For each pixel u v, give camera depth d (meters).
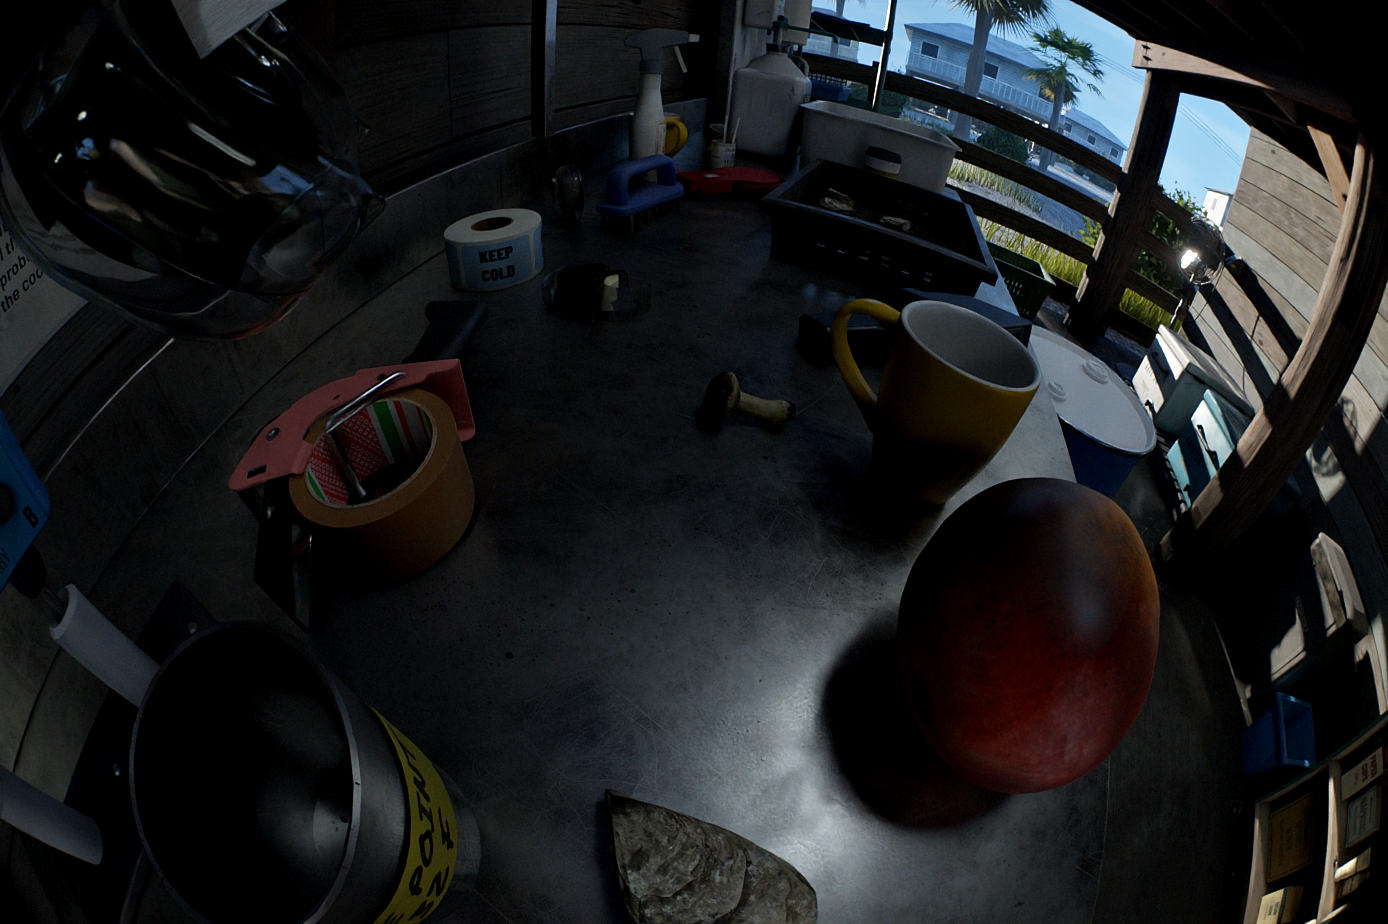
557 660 0.233
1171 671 1.093
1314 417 0.642
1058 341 0.903
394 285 0.477
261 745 0.133
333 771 0.174
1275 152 0.827
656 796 0.194
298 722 0.147
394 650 0.225
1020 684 0.135
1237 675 1.041
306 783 0.158
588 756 0.204
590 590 0.259
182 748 0.093
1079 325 2.528
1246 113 0.890
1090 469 0.697
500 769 0.195
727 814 0.191
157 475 0.260
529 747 0.204
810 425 0.355
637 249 0.540
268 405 0.341
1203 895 0.545
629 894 0.144
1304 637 0.727
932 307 0.278
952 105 2.152
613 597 0.258
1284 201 0.914
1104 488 0.719
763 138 0.899
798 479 0.320
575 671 0.230
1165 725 0.972
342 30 0.298
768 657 0.242
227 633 0.106
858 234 0.490
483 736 0.204
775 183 0.704
